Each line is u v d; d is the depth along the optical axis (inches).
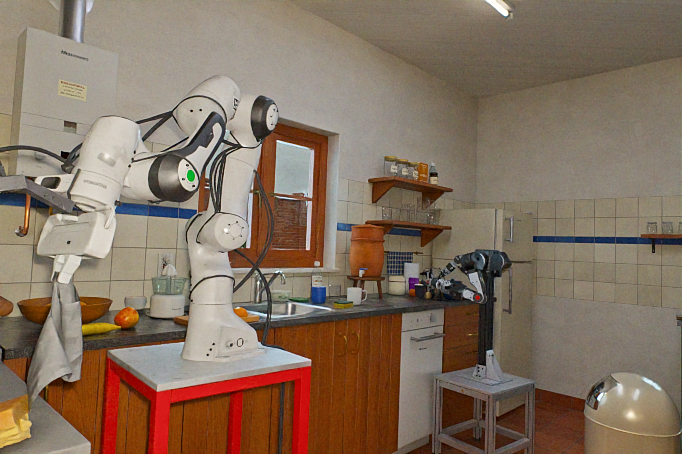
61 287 31.97
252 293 104.45
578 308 149.21
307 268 116.91
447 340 118.21
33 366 30.58
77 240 30.88
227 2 100.47
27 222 71.35
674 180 133.82
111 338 59.88
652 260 136.25
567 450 117.01
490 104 174.89
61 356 30.44
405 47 135.88
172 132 91.41
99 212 30.97
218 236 45.93
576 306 149.66
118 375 46.76
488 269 109.36
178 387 39.99
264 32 107.37
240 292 102.23
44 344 30.49
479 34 125.99
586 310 147.56
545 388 154.61
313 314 87.16
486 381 107.09
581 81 153.06
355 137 129.12
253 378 44.82
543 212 158.79
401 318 104.67
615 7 109.74
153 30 88.88
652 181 137.52
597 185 147.71
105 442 48.76
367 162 132.63
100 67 76.54
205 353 47.08
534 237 160.34
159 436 38.89
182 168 35.05
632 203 140.71
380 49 137.16
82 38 76.08
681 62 134.49
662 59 137.17
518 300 144.48
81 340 31.56
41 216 75.51
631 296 139.32
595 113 149.48
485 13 114.83
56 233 33.26
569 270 151.84
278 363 47.26
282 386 54.92
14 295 72.83
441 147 160.14
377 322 98.73
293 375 47.85
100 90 76.51
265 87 107.45
